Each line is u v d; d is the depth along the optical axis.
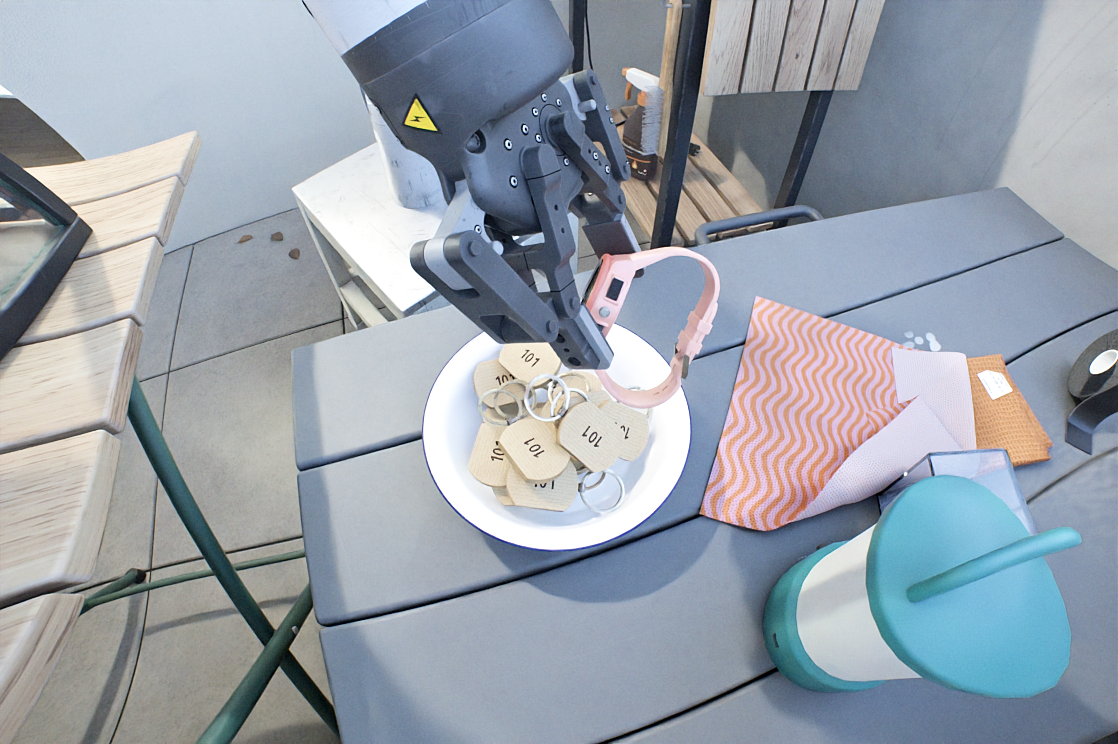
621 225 0.252
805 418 0.397
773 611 0.295
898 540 0.191
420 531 0.342
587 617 0.312
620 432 0.342
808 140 0.881
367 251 0.674
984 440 0.373
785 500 0.357
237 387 1.035
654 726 0.272
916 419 0.377
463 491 0.323
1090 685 0.272
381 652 0.291
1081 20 0.533
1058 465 0.365
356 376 0.416
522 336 0.197
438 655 0.293
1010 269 0.520
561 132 0.196
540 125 0.195
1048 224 0.585
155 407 0.992
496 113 0.155
